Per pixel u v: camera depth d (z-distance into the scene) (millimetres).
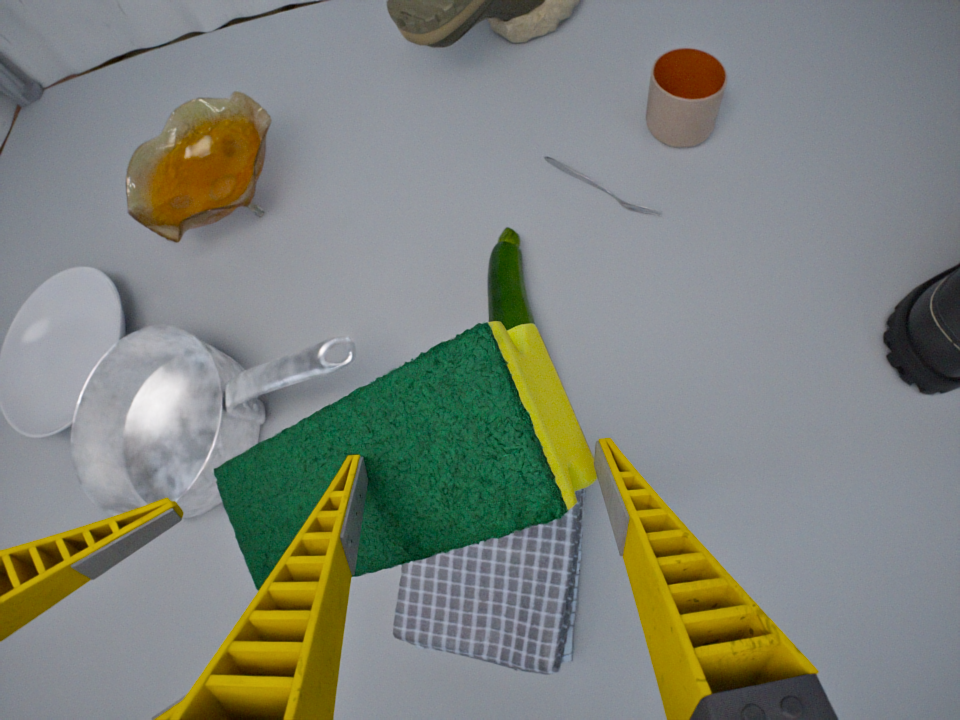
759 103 575
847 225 511
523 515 152
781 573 425
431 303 566
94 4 738
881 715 369
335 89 697
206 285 630
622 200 552
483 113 636
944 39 562
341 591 134
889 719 367
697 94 573
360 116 671
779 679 101
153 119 759
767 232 524
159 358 585
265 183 665
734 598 114
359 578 489
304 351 446
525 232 573
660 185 563
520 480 151
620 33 643
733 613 108
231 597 503
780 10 616
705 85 553
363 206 623
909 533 412
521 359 165
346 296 588
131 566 532
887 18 586
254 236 640
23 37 767
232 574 511
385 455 174
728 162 557
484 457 157
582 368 515
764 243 521
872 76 562
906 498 422
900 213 504
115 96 805
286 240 628
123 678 493
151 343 557
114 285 662
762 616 106
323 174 651
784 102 570
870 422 449
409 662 457
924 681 370
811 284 499
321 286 598
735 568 434
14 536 573
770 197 536
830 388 466
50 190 762
